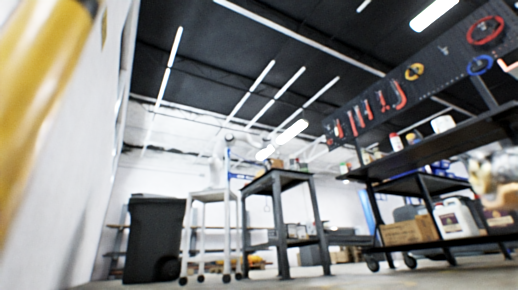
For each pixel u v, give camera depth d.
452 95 7.220
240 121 7.705
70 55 0.452
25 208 1.008
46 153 1.127
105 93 2.500
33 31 0.408
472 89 6.956
